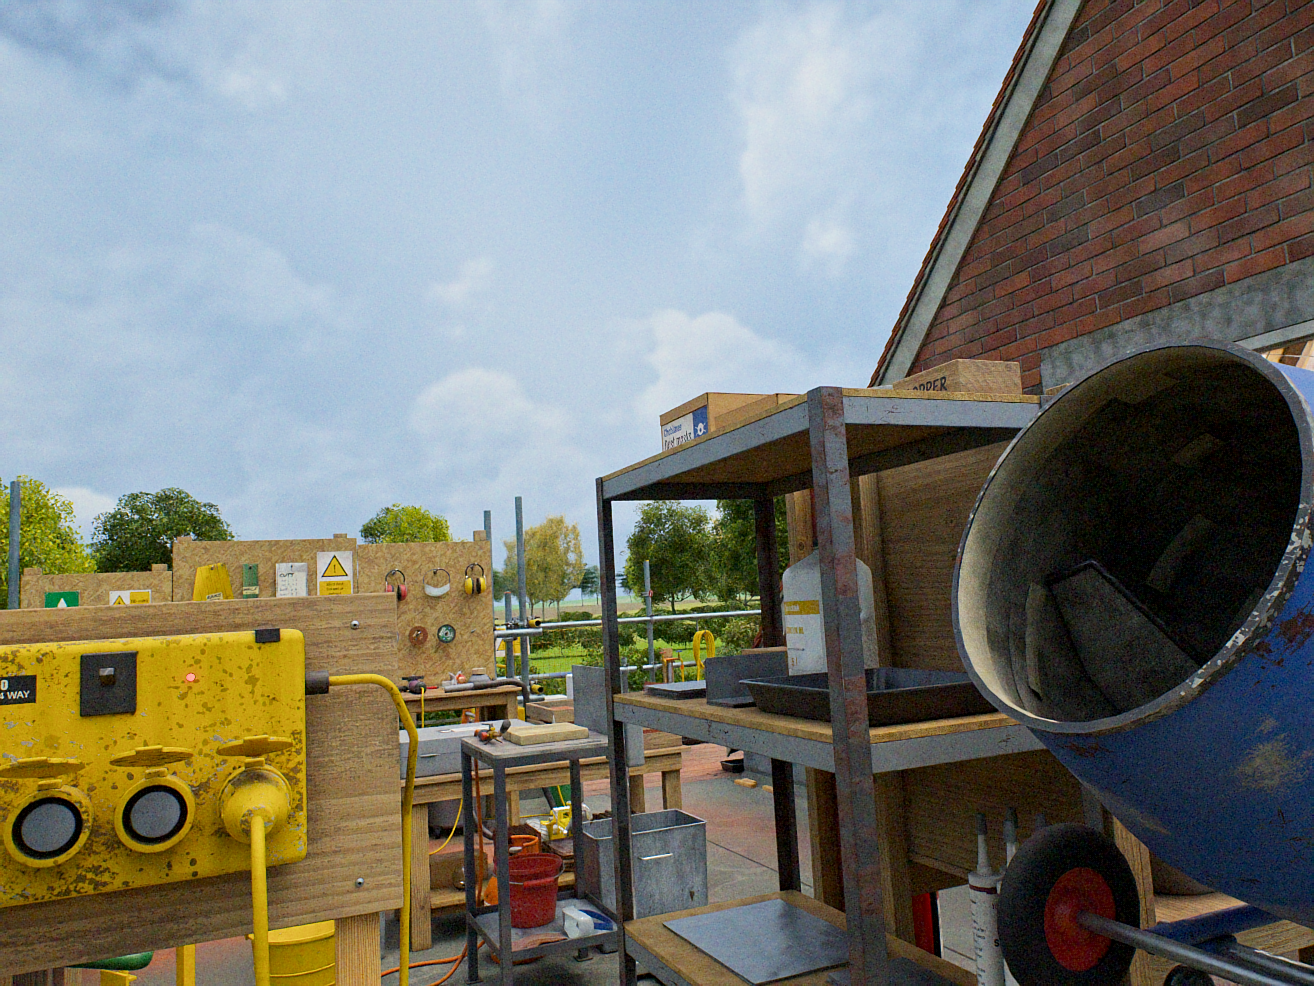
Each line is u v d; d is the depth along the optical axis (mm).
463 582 6128
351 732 937
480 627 6133
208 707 824
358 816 930
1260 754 805
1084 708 1234
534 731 3220
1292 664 769
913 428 1631
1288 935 1534
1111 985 1194
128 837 760
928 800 1860
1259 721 790
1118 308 3922
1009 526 1159
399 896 935
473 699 5480
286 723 846
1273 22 3335
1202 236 3580
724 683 1773
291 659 854
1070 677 1236
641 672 30677
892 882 1894
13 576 5393
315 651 934
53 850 768
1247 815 847
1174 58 3684
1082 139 4084
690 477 2106
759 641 6564
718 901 4036
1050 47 4213
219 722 826
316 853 911
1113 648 1205
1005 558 1162
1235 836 874
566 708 4247
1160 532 1287
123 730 797
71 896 773
